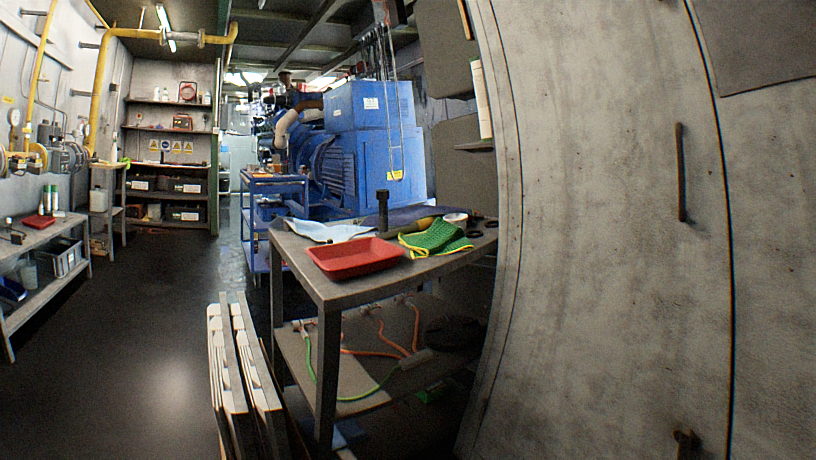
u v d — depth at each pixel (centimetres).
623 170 23.3
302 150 347.0
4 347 33.6
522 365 22.1
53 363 44.1
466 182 89.6
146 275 166.6
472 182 86.7
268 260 190.6
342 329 65.0
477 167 86.0
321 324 37.0
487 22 62.0
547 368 16.6
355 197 211.5
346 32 385.8
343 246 58.4
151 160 359.4
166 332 99.5
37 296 76.0
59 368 43.0
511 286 37.9
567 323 19.7
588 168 31.0
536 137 44.7
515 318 32.0
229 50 340.2
